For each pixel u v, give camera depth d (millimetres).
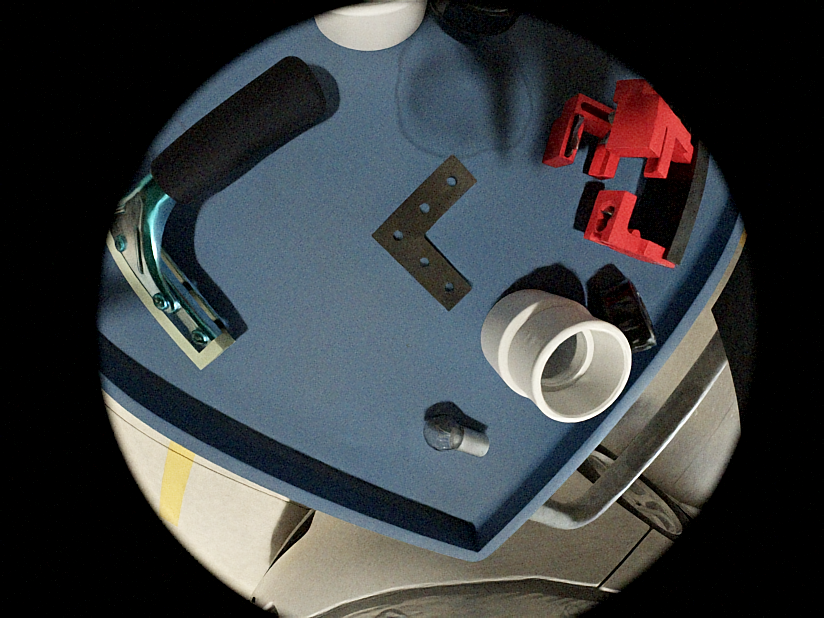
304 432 181
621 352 124
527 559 477
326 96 132
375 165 144
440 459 199
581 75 141
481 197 155
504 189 155
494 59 135
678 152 121
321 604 479
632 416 1250
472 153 148
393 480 199
